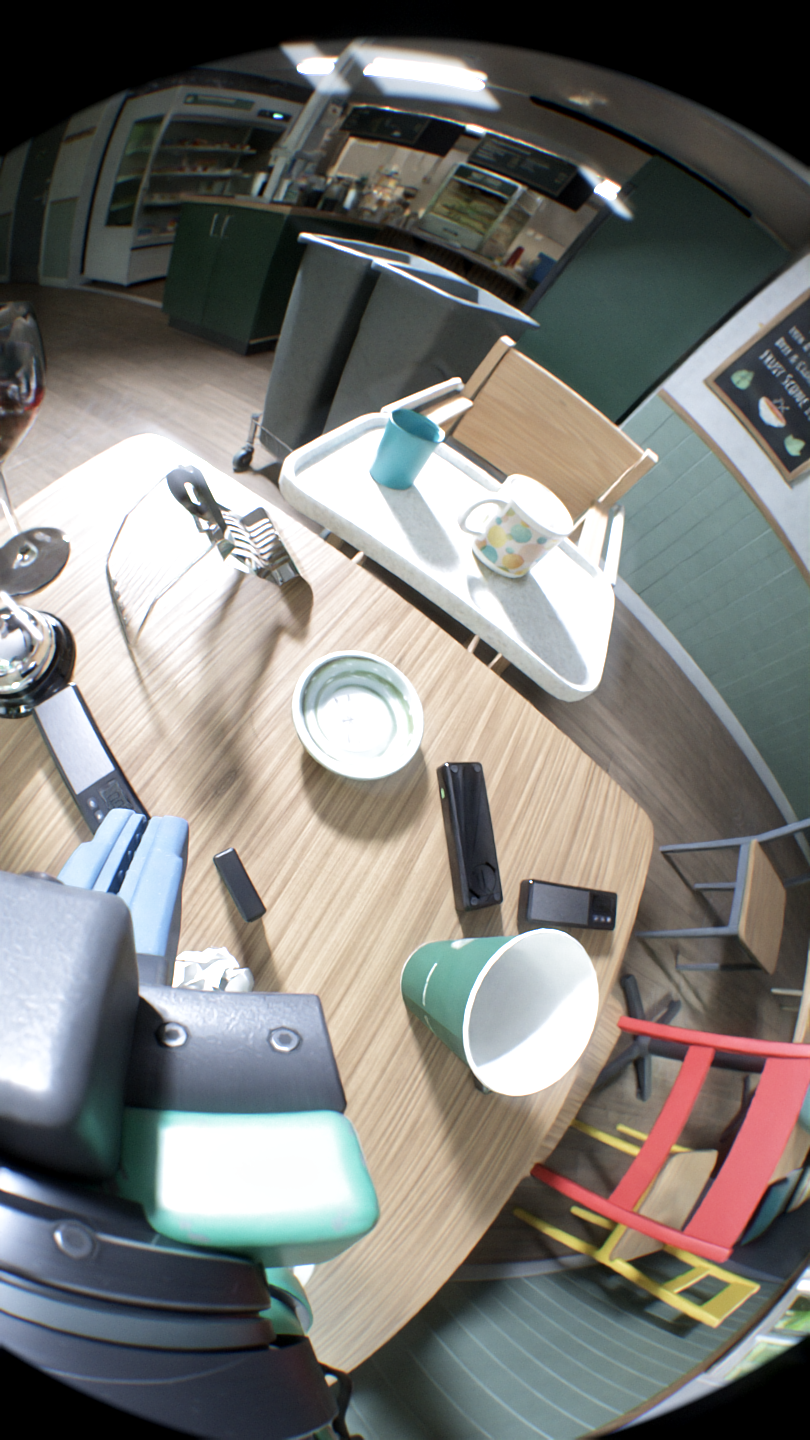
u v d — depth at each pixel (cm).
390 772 28.2
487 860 29.9
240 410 136.6
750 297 62.5
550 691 41.9
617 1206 34.5
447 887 29.9
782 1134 26.2
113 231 89.8
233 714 27.5
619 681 173.3
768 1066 37.5
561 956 21.3
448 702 34.9
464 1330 34.5
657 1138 41.9
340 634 32.7
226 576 30.2
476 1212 21.4
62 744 20.6
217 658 28.1
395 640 34.7
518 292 192.5
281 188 67.5
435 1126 23.5
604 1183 96.5
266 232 84.2
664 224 48.7
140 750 24.2
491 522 38.4
